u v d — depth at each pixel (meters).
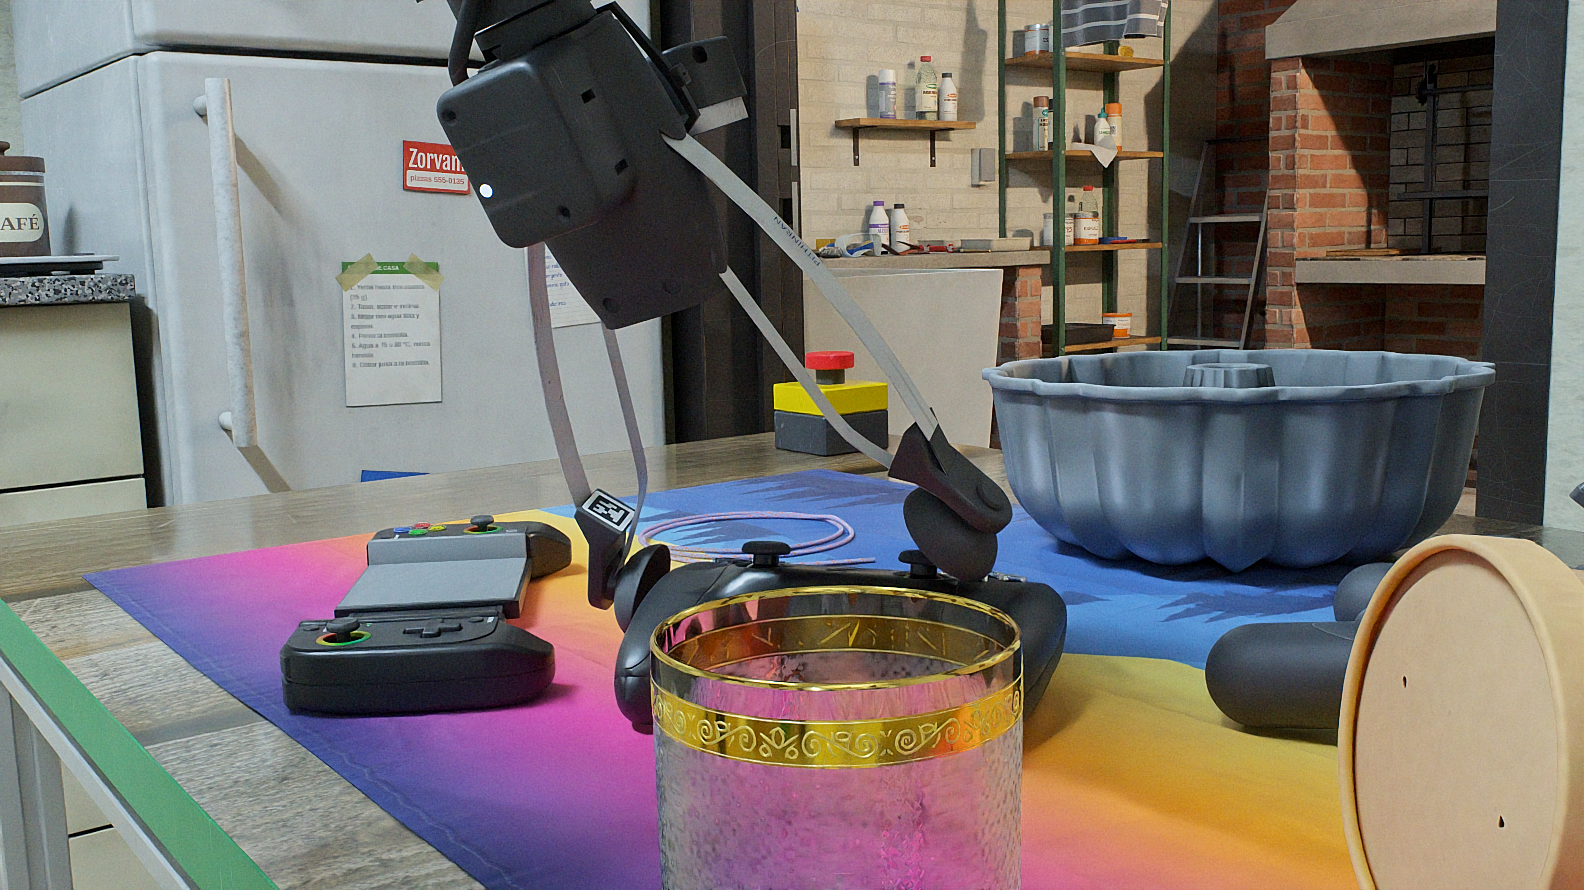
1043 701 0.546
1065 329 5.353
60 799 0.947
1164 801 0.448
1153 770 0.474
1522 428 0.996
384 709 0.545
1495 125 0.988
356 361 1.507
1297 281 5.247
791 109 1.799
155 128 1.371
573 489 0.563
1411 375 0.833
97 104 1.513
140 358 1.488
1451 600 0.343
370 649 0.544
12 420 1.363
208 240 1.405
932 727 0.272
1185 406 0.687
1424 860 0.342
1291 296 5.274
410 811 0.455
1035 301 4.997
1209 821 0.432
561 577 0.767
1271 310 5.343
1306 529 0.691
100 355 1.404
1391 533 0.708
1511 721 0.313
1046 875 0.398
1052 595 0.531
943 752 0.274
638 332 1.715
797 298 1.834
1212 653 0.509
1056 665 0.543
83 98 1.554
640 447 0.551
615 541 0.560
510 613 0.663
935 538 0.506
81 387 1.396
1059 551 0.799
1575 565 0.741
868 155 5.027
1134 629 0.640
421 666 0.543
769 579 0.540
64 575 0.805
